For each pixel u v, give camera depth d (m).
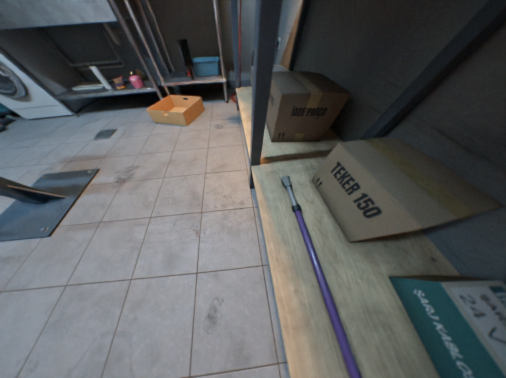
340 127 0.655
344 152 0.313
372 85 0.477
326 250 0.339
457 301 0.198
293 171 0.506
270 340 0.373
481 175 0.273
